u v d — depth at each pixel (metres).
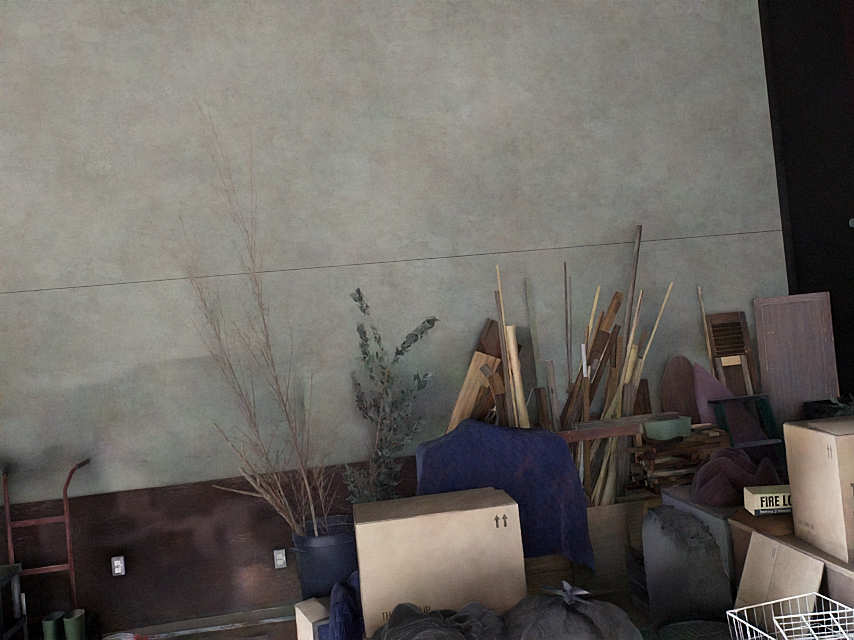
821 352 5.208
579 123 5.351
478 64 5.252
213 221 4.937
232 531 4.871
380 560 3.136
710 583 2.857
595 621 2.342
